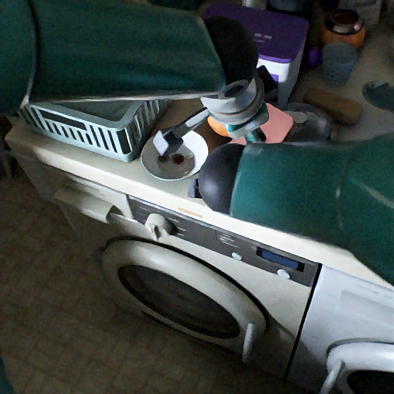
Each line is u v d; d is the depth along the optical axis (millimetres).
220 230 861
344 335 1001
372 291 797
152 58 325
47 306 1680
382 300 806
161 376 1521
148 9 332
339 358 1020
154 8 339
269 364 1414
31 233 1858
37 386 1525
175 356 1554
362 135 843
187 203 788
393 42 922
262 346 1299
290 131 760
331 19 904
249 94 452
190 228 905
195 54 354
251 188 355
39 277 1747
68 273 1749
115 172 829
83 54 286
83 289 1709
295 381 1439
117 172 828
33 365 1564
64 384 1524
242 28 401
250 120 517
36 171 1068
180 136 536
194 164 816
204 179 434
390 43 940
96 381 1523
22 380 1538
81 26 283
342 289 836
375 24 984
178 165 819
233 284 1024
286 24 833
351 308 817
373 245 240
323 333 1042
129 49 309
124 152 849
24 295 1709
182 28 346
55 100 305
